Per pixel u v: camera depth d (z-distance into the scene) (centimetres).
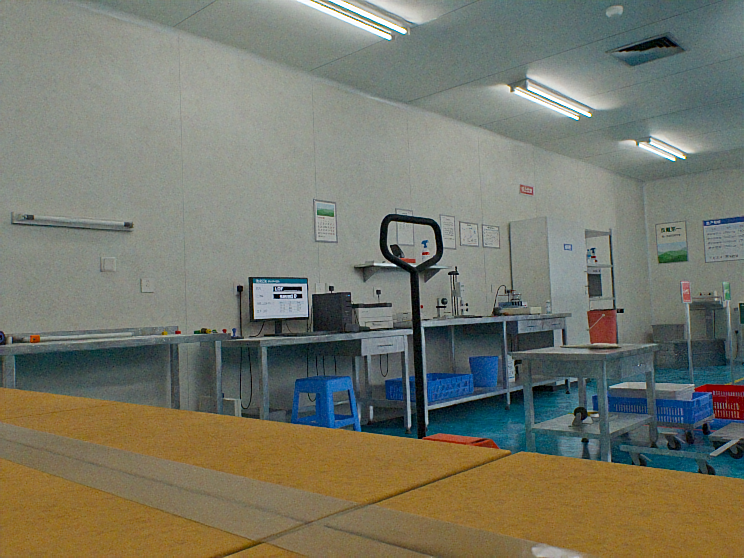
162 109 409.9
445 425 499.0
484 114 630.6
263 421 44.2
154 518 23.3
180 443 37.5
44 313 349.8
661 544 18.7
